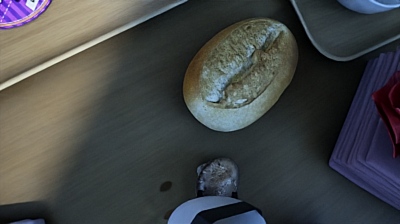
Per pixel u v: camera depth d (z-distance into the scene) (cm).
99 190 28.5
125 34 31.5
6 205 26.2
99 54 30.4
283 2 37.8
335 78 38.3
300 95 36.5
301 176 34.8
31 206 26.7
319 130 36.5
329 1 39.4
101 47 30.6
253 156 33.5
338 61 38.9
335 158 34.8
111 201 28.7
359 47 39.0
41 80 28.5
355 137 34.0
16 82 27.9
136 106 30.7
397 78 30.9
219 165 28.8
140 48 31.7
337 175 36.2
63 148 28.2
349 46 39.0
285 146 34.8
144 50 31.8
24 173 27.0
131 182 29.4
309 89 37.0
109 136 29.5
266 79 29.3
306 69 37.3
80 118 29.0
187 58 33.1
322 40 38.1
